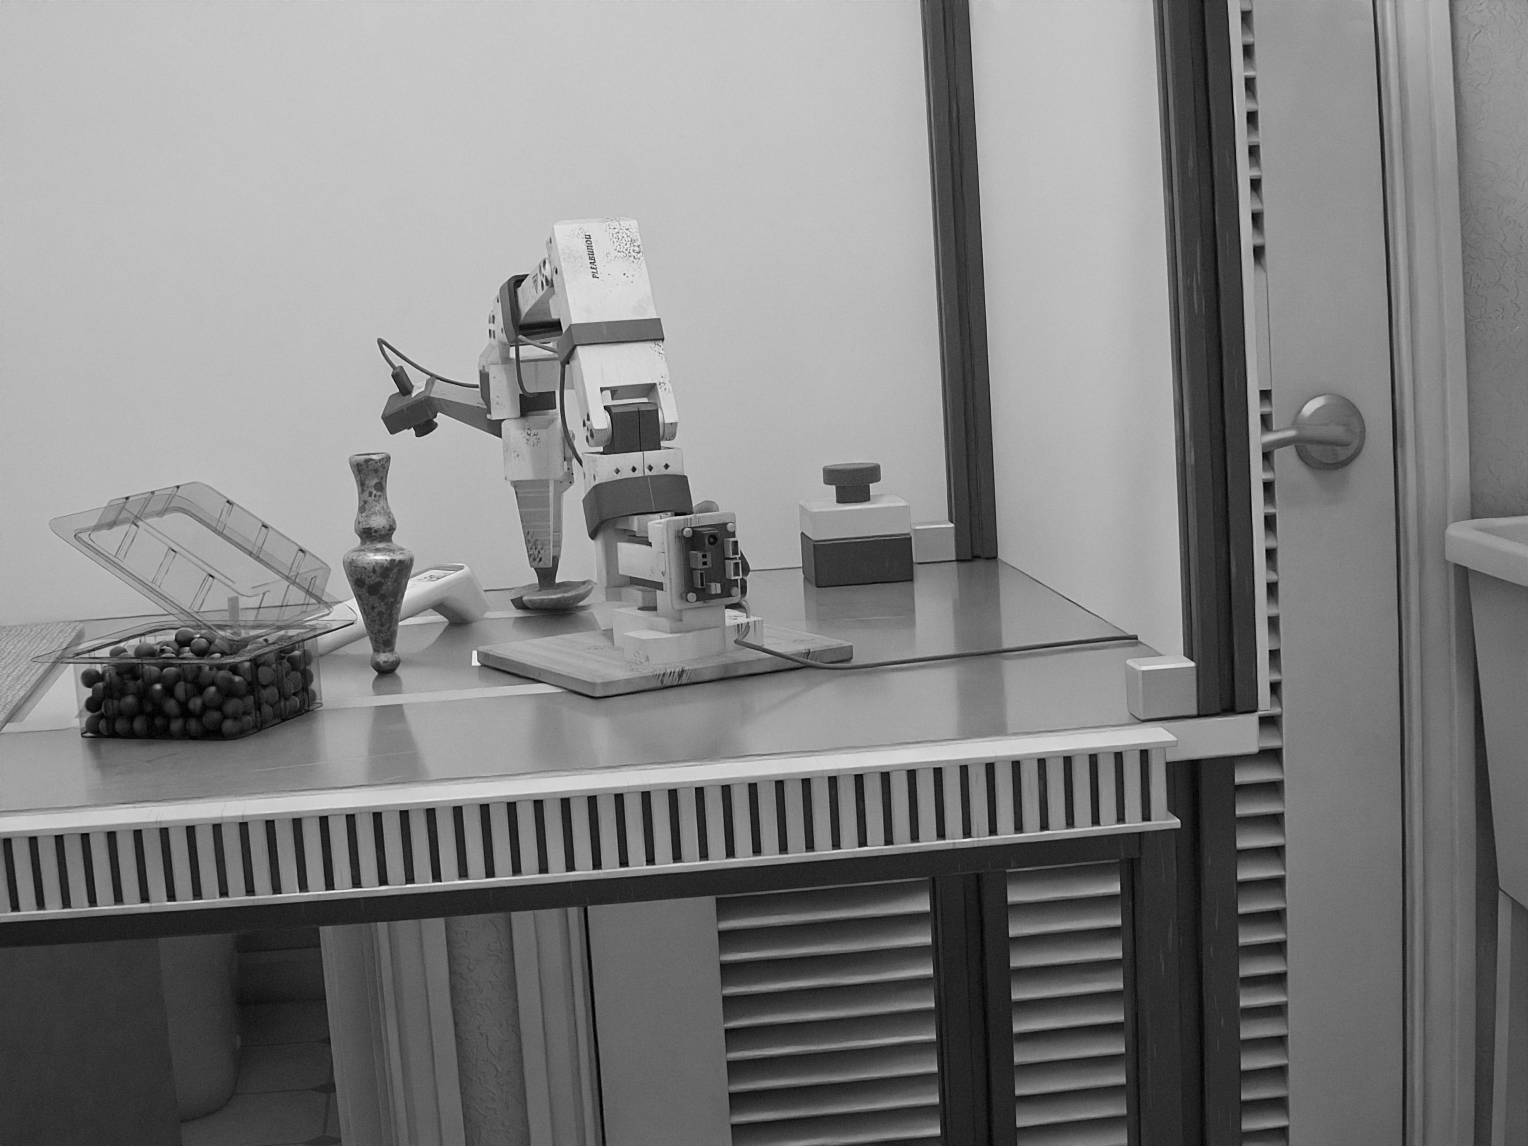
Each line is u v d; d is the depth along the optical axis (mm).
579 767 1282
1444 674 2346
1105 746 1279
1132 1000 1374
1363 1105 2403
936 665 1509
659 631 1520
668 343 1922
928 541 1936
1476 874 2386
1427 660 2345
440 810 1243
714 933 2302
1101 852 1329
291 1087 3674
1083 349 1631
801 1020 2325
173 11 1846
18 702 1537
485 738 1368
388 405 1768
